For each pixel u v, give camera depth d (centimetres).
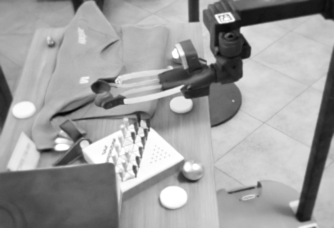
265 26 276.2
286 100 232.2
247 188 183.1
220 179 200.3
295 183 197.3
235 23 101.9
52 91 126.0
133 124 108.7
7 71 257.0
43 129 114.5
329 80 123.9
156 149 107.8
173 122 118.7
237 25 102.4
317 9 109.5
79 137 111.9
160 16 288.0
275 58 255.2
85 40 138.1
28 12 297.3
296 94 234.9
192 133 115.8
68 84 128.1
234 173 202.2
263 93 236.4
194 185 104.8
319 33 269.3
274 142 213.5
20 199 87.3
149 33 142.1
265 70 248.6
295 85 239.5
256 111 227.7
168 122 118.7
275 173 201.3
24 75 134.0
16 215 84.7
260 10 106.1
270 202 172.2
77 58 133.8
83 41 137.7
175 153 106.8
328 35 267.7
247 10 105.4
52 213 85.1
